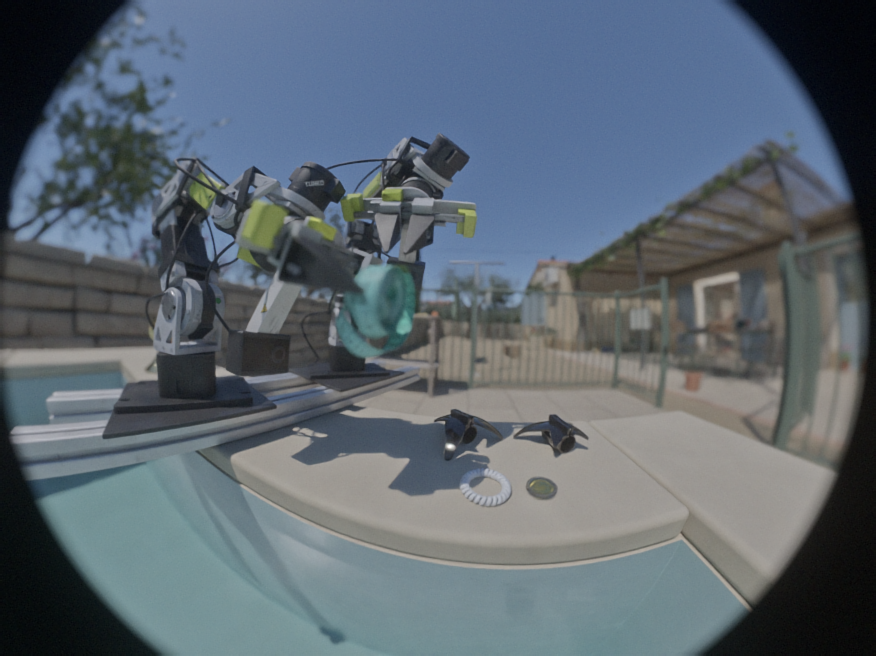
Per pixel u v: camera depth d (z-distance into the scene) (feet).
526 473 0.646
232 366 0.538
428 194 0.815
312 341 7.471
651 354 14.693
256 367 0.590
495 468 0.695
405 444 0.873
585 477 0.562
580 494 0.485
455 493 0.565
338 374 1.371
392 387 1.670
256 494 0.514
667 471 0.449
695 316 12.377
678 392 4.782
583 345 18.982
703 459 0.417
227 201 0.569
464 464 0.731
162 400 0.476
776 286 4.750
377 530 0.422
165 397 0.499
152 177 3.812
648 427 0.799
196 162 0.557
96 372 0.729
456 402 5.915
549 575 0.323
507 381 8.385
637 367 9.689
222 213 0.566
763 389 2.794
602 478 0.533
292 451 0.688
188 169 0.561
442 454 0.804
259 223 0.348
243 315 4.564
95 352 0.864
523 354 17.382
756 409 2.111
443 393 6.748
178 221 0.630
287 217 0.617
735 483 0.236
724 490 0.243
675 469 0.440
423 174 0.873
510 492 0.533
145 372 0.948
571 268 17.634
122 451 0.255
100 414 0.313
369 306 0.435
